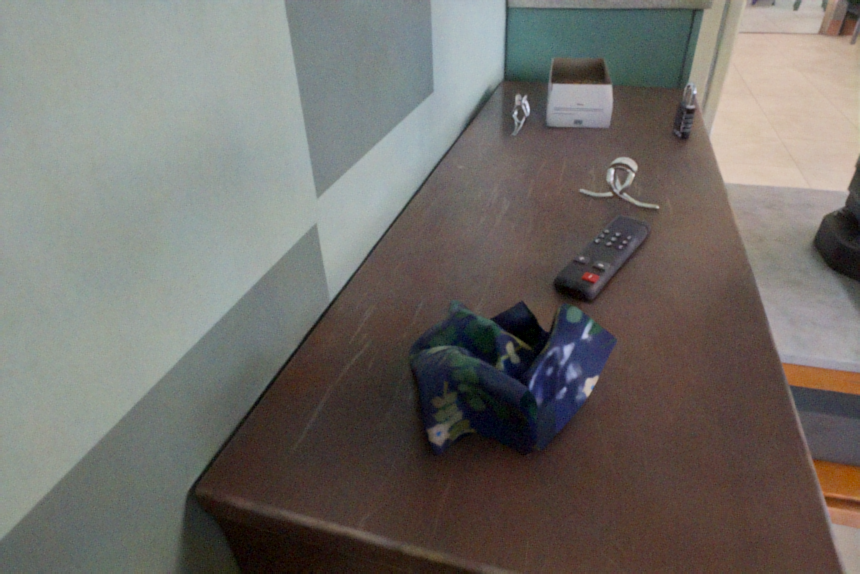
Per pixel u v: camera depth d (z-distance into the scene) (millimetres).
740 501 364
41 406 273
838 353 674
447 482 387
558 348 419
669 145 908
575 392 422
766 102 3146
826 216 871
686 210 713
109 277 302
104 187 290
